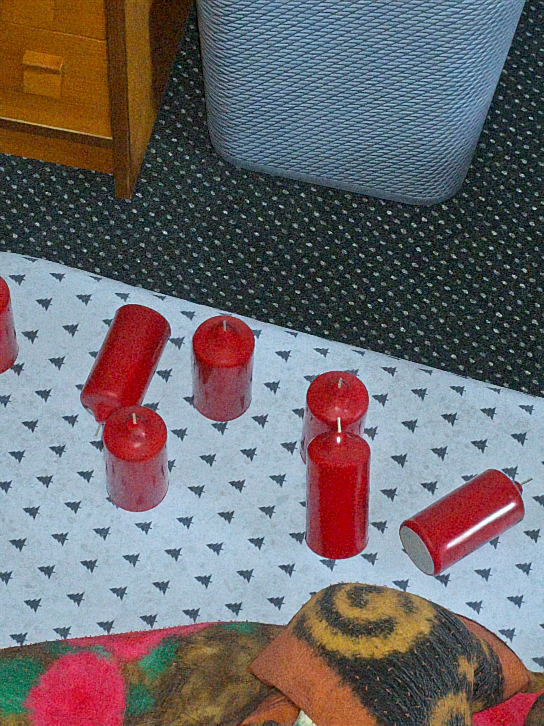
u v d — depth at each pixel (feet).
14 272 5.005
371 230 7.092
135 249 6.992
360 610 3.908
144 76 6.875
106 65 6.469
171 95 7.419
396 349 6.797
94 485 4.664
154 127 7.324
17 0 6.181
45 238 7.002
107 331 4.783
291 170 7.136
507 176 7.268
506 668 4.228
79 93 6.637
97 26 6.297
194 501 4.651
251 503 4.656
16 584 4.504
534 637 4.488
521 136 7.384
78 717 4.161
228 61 6.618
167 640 4.191
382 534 4.624
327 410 4.465
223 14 6.388
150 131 7.274
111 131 6.806
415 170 6.933
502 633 4.490
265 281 6.938
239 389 4.644
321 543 4.485
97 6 6.208
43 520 4.603
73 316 4.933
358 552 4.507
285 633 3.985
